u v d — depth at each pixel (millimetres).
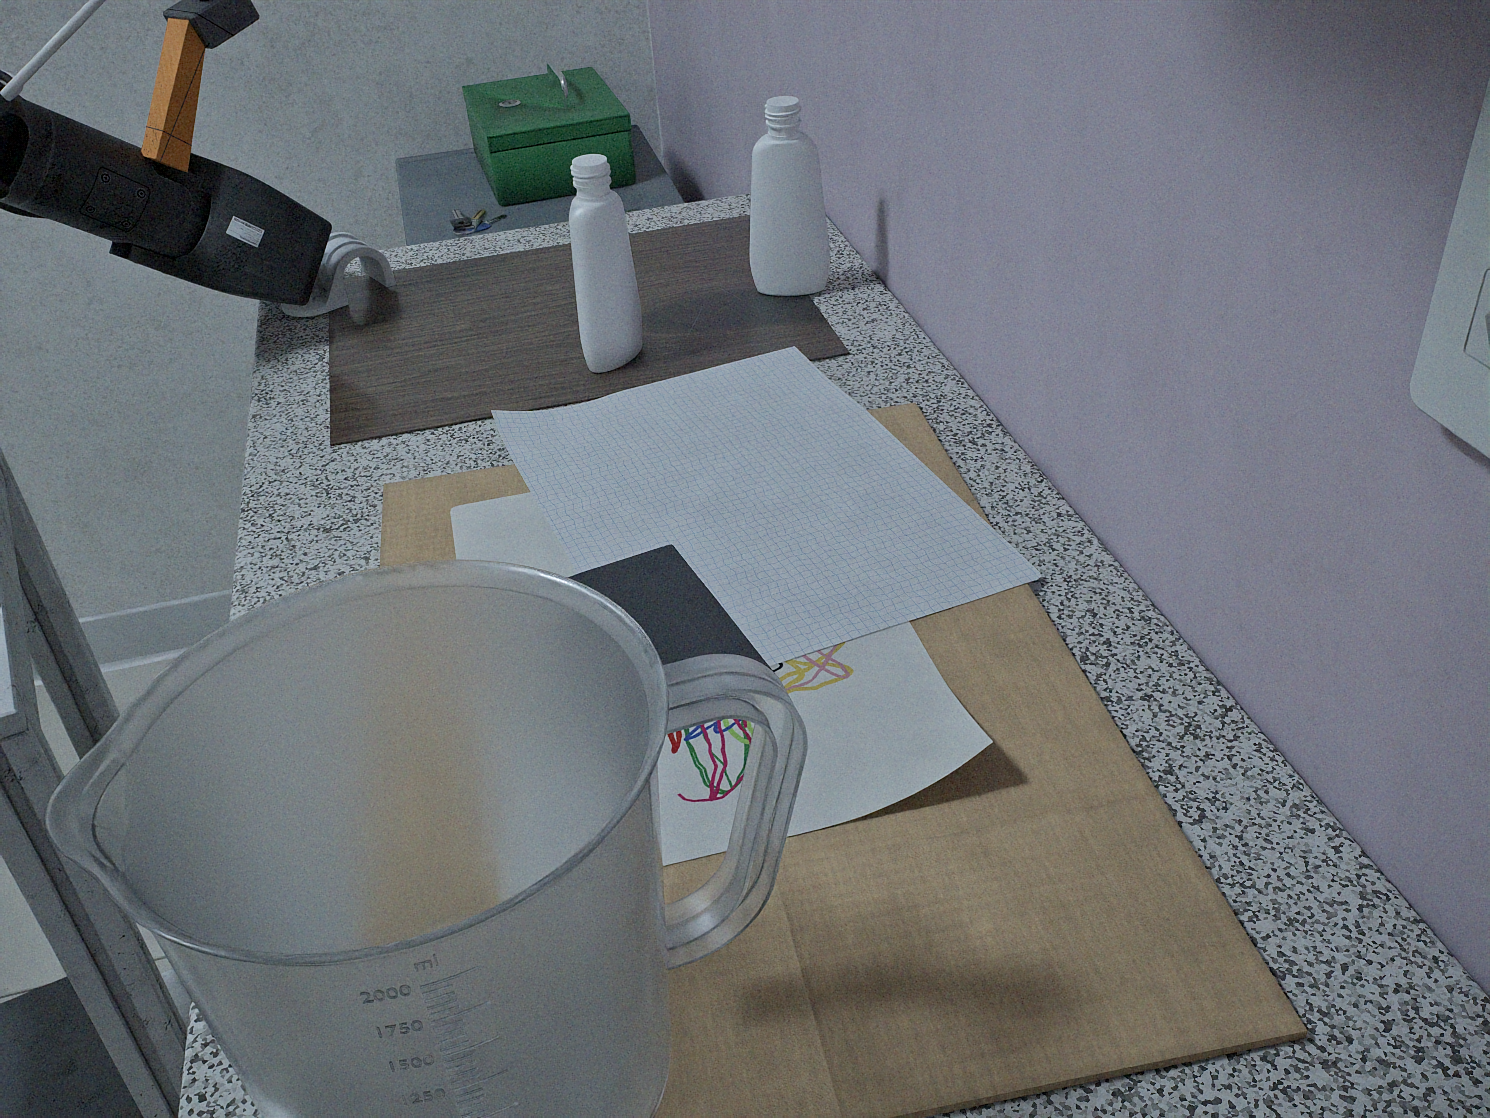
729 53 1343
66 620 1138
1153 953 495
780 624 663
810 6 1046
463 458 825
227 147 1701
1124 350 653
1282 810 553
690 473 782
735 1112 455
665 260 1043
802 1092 459
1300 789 562
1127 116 608
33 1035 1229
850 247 1045
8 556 928
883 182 956
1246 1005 476
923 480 761
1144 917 509
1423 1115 445
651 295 993
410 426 857
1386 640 500
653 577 701
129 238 911
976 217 802
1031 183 719
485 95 1594
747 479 773
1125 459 674
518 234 1111
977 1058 465
